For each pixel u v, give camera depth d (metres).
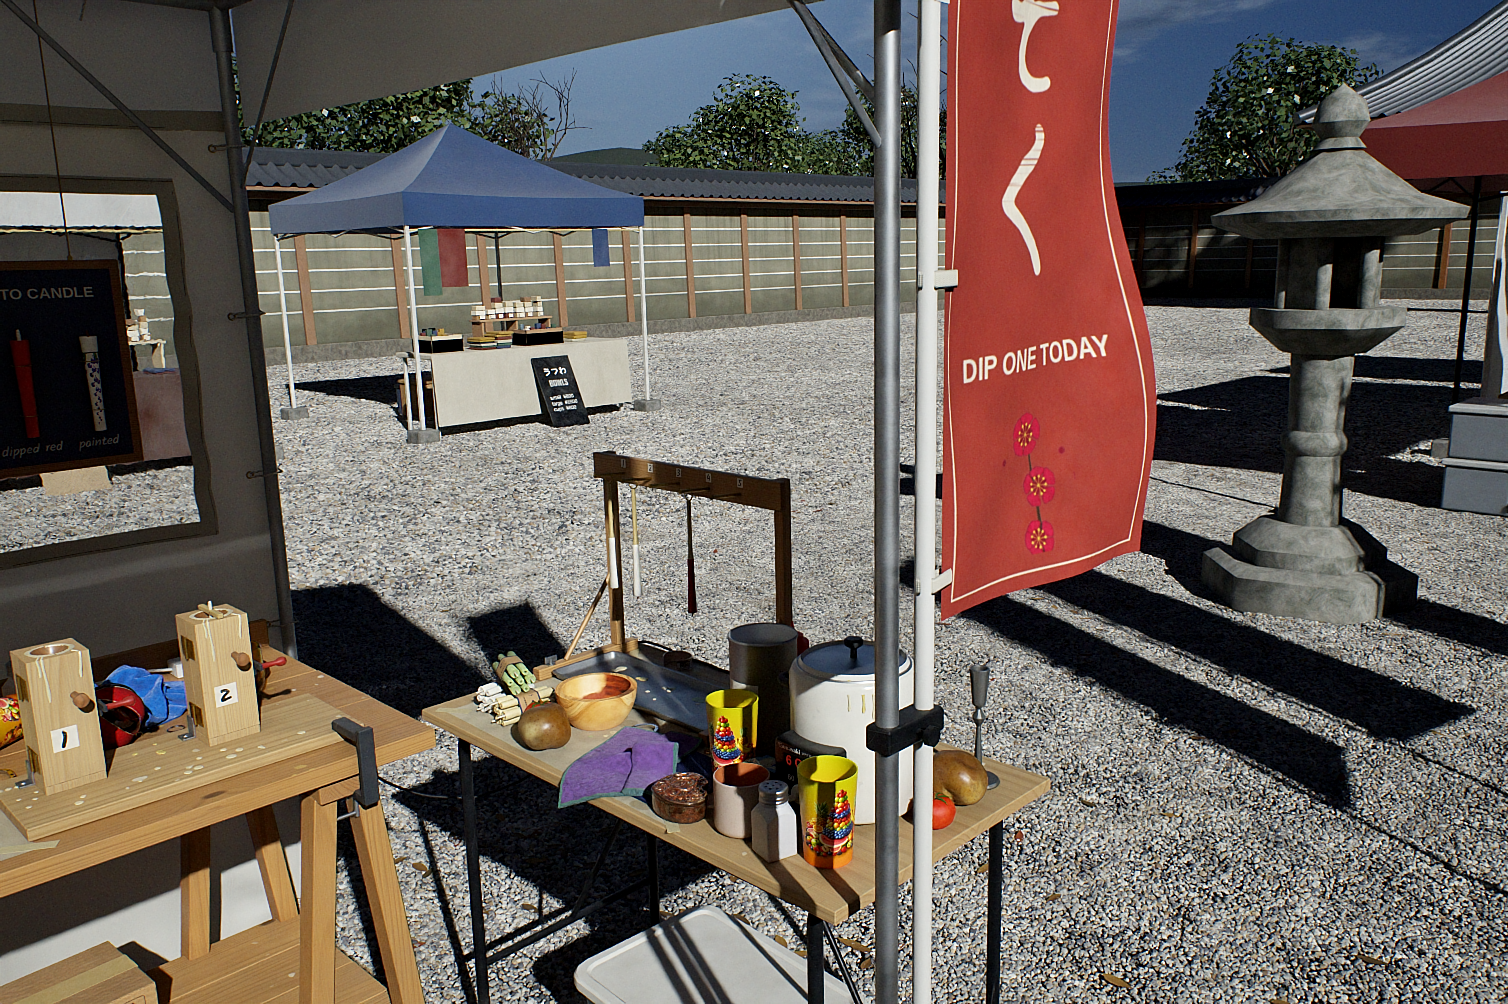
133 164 1.976
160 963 2.181
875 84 1.056
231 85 2.022
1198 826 3.057
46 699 1.500
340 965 2.017
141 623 2.078
